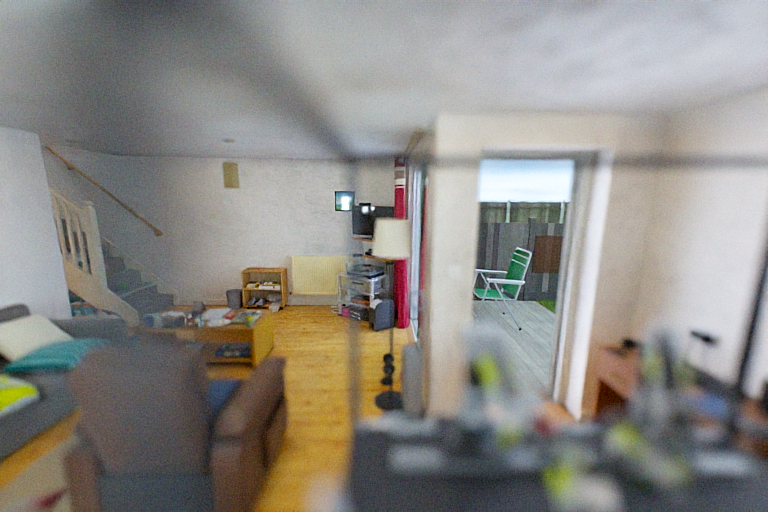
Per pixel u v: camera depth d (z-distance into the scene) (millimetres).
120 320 159
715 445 1217
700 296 1942
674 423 786
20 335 2569
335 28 1079
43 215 3187
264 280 5170
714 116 536
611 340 2458
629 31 1097
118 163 140
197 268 5132
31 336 2615
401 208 4233
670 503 984
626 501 986
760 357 1648
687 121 2034
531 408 876
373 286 4389
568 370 2708
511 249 5423
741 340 1197
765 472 1106
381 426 1283
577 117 539
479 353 1018
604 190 2287
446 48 1216
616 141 2192
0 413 2043
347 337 4055
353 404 1240
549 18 1015
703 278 1925
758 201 1659
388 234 2403
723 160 1060
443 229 2284
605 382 2226
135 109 143
